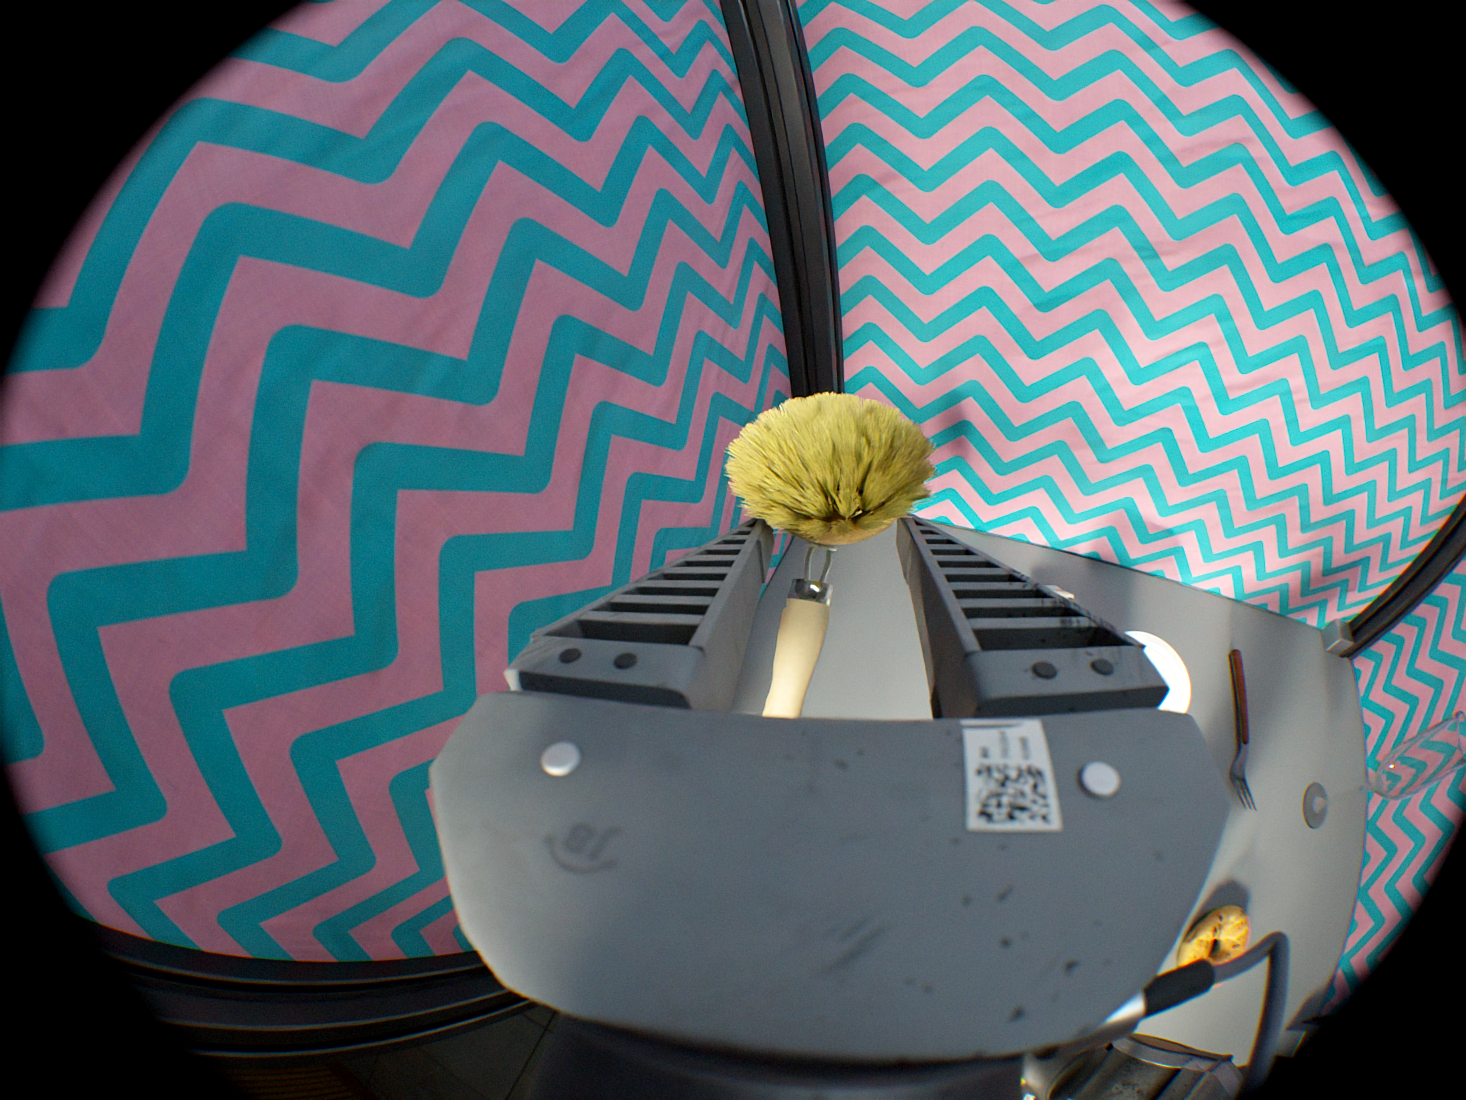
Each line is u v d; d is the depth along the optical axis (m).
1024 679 0.062
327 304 0.066
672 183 0.155
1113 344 0.230
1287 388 0.149
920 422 0.382
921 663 0.372
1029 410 0.317
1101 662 0.061
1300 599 0.254
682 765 0.053
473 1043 0.492
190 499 0.050
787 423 0.142
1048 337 0.257
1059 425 0.313
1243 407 0.191
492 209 0.093
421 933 0.125
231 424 0.056
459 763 0.054
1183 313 0.175
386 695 0.117
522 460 0.151
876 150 0.189
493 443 0.137
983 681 0.064
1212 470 0.250
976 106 0.129
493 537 0.149
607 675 0.075
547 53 0.060
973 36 0.076
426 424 0.111
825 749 0.053
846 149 0.195
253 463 0.065
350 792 0.103
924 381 0.344
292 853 0.076
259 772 0.071
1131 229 0.151
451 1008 0.095
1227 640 0.300
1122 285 0.189
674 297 0.195
